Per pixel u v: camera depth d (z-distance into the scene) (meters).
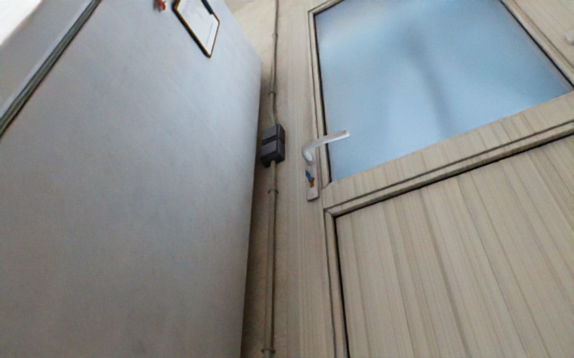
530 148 0.926
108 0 0.917
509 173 0.914
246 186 1.198
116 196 0.734
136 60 0.932
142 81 0.924
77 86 0.743
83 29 0.811
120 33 0.914
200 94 1.145
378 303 0.868
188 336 0.771
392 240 0.949
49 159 0.637
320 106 1.387
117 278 0.673
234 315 0.924
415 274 0.869
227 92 1.309
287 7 2.101
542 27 1.115
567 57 1.011
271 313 0.966
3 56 0.628
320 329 0.867
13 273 0.529
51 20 0.743
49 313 0.552
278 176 1.291
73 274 0.604
